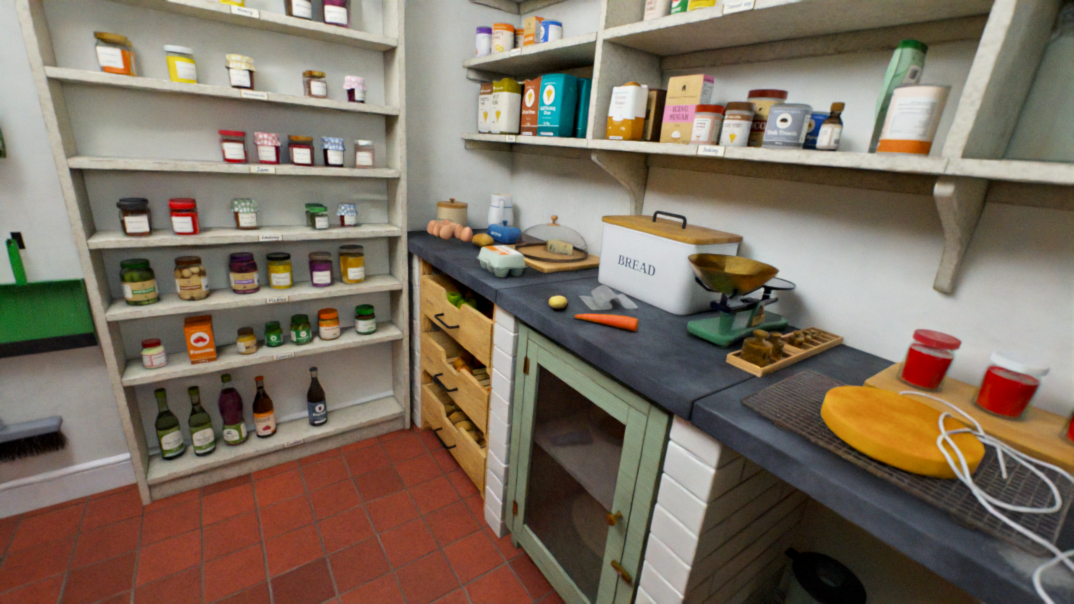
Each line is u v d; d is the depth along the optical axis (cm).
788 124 89.1
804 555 109.9
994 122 72.2
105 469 157.0
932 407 70.2
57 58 122.8
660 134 129.8
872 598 109.8
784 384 85.0
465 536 153.3
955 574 50.3
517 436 135.3
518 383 130.9
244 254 156.4
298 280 175.6
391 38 153.5
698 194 134.7
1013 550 50.4
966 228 82.5
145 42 131.5
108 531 143.6
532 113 162.5
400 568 139.7
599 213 170.0
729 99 123.2
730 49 119.2
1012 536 50.0
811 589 101.2
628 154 141.2
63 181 119.3
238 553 140.0
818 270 110.4
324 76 147.8
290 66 153.2
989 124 71.0
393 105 166.2
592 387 103.9
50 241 132.9
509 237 184.1
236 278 154.6
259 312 171.2
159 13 131.3
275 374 181.5
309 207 159.0
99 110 130.4
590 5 160.3
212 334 152.7
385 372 209.6
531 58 156.7
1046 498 59.4
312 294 164.5
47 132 114.9
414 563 141.7
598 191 168.9
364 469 179.7
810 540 120.4
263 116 153.2
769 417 70.1
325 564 138.9
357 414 197.3
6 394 137.6
